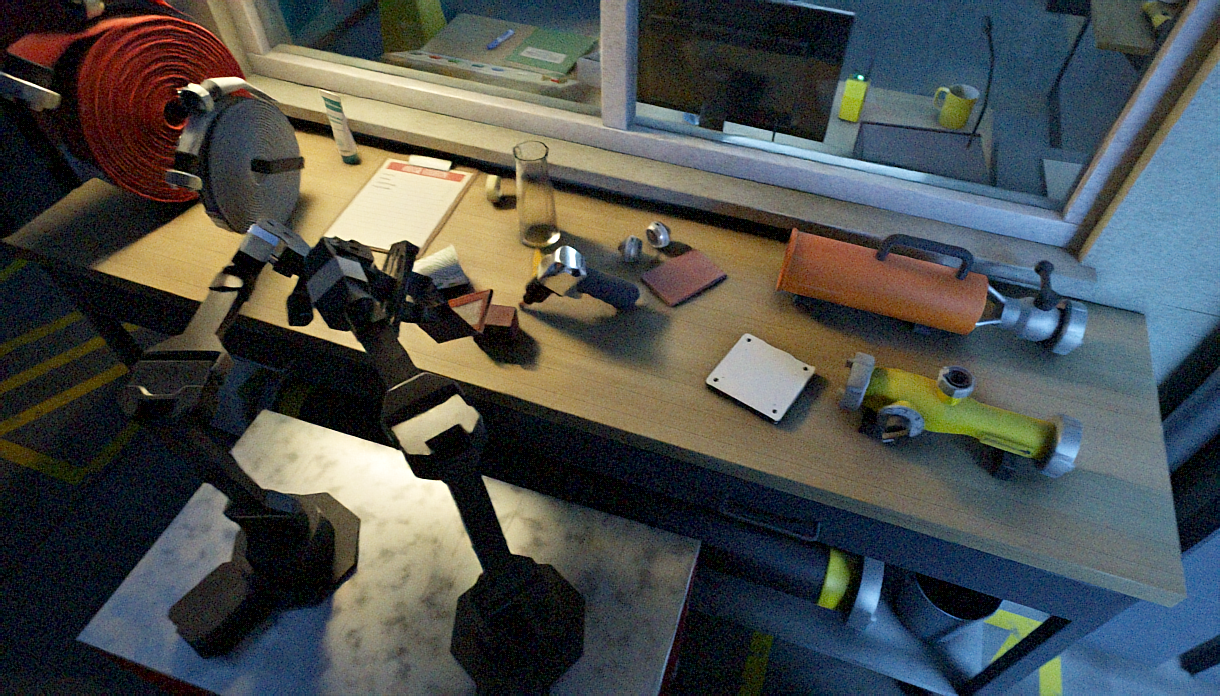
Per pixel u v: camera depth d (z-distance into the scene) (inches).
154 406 33.29
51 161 108.83
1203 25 41.67
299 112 66.53
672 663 63.27
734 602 66.96
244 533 44.38
